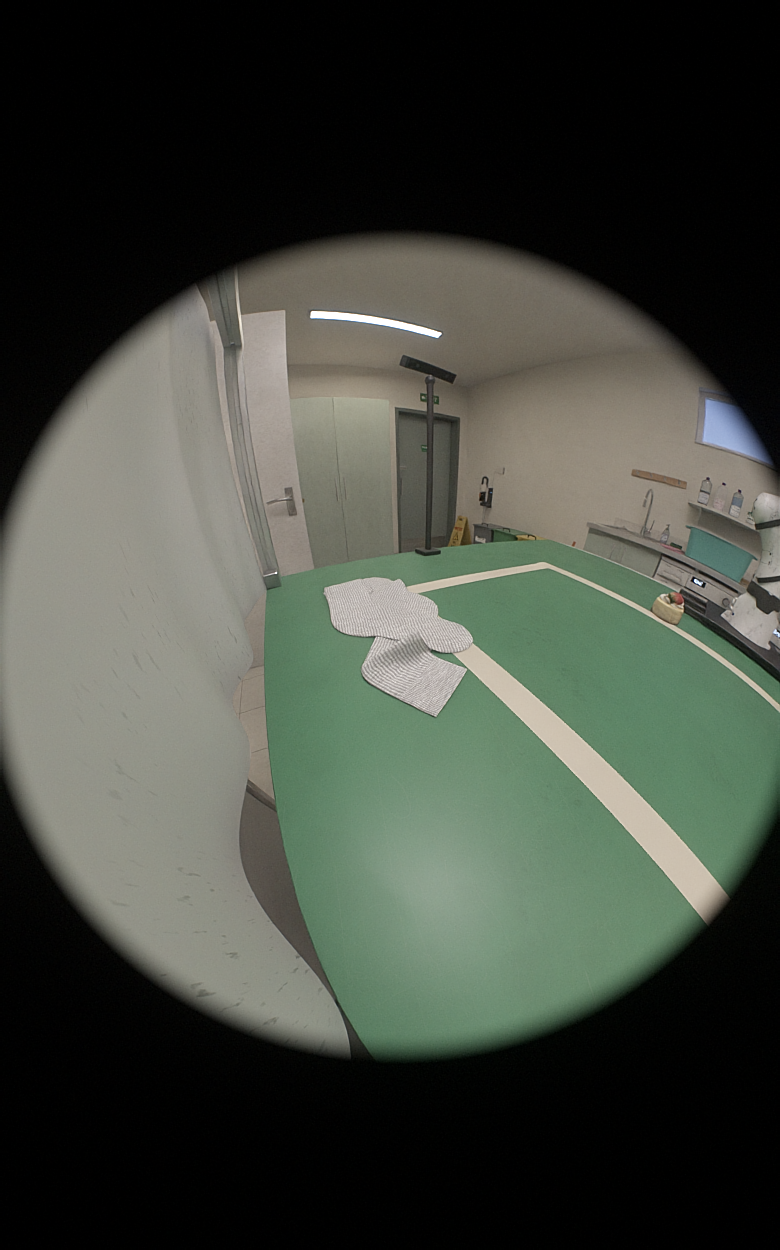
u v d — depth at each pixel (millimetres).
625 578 585
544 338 936
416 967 72
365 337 1213
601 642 315
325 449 1881
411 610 393
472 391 2286
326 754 195
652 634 331
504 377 1807
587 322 555
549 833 131
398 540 3320
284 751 196
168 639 120
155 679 95
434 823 148
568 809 142
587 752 179
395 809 157
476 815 150
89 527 52
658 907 60
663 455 968
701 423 566
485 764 183
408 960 75
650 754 162
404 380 2023
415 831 144
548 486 2088
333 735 211
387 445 2084
